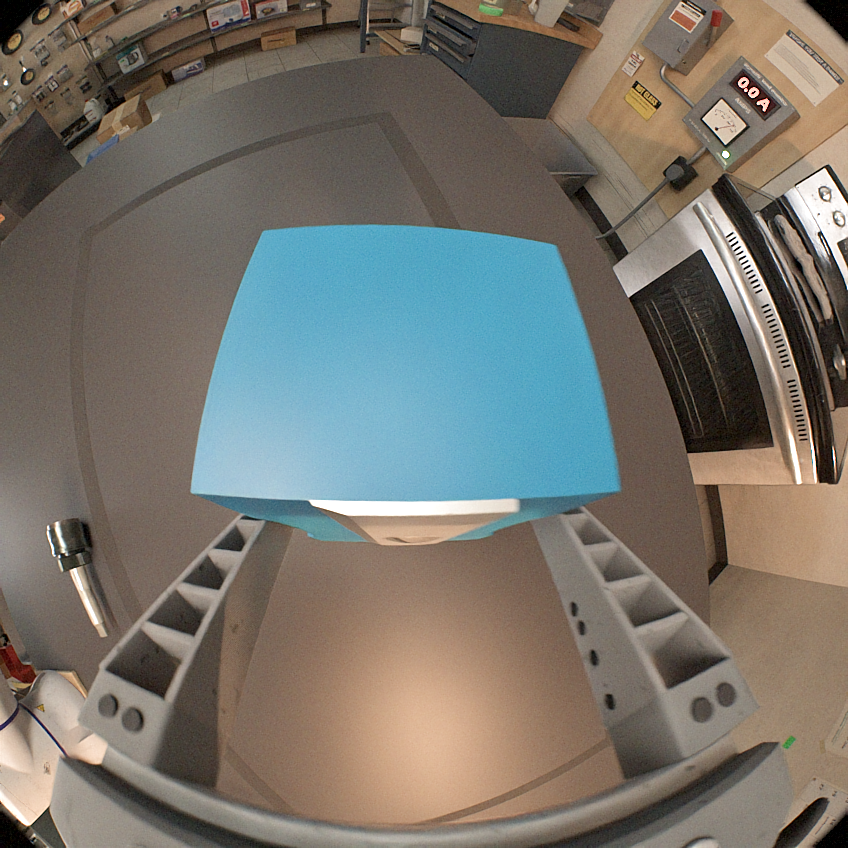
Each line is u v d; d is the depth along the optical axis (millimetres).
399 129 395
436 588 326
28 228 260
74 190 291
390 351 55
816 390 338
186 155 337
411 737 296
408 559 326
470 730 307
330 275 59
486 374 55
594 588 53
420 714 303
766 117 307
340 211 360
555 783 306
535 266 66
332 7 1290
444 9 677
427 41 942
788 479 451
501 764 303
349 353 54
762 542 1070
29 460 248
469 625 326
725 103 412
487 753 304
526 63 876
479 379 55
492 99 1119
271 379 51
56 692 157
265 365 51
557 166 1434
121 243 307
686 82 513
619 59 683
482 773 298
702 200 438
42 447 257
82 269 291
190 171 335
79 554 228
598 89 921
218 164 343
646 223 1223
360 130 385
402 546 326
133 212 314
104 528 269
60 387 272
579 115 1146
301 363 52
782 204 433
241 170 348
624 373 393
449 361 55
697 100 539
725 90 370
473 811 282
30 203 424
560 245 404
